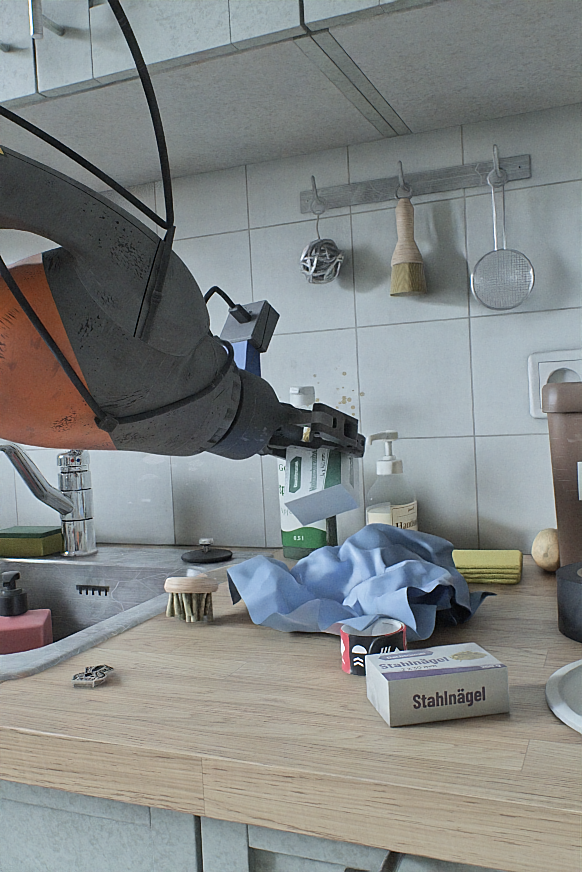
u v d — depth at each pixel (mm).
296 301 1077
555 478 749
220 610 787
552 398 735
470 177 972
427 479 1020
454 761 437
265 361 1100
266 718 510
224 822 504
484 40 748
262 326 666
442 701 490
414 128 982
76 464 1106
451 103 905
